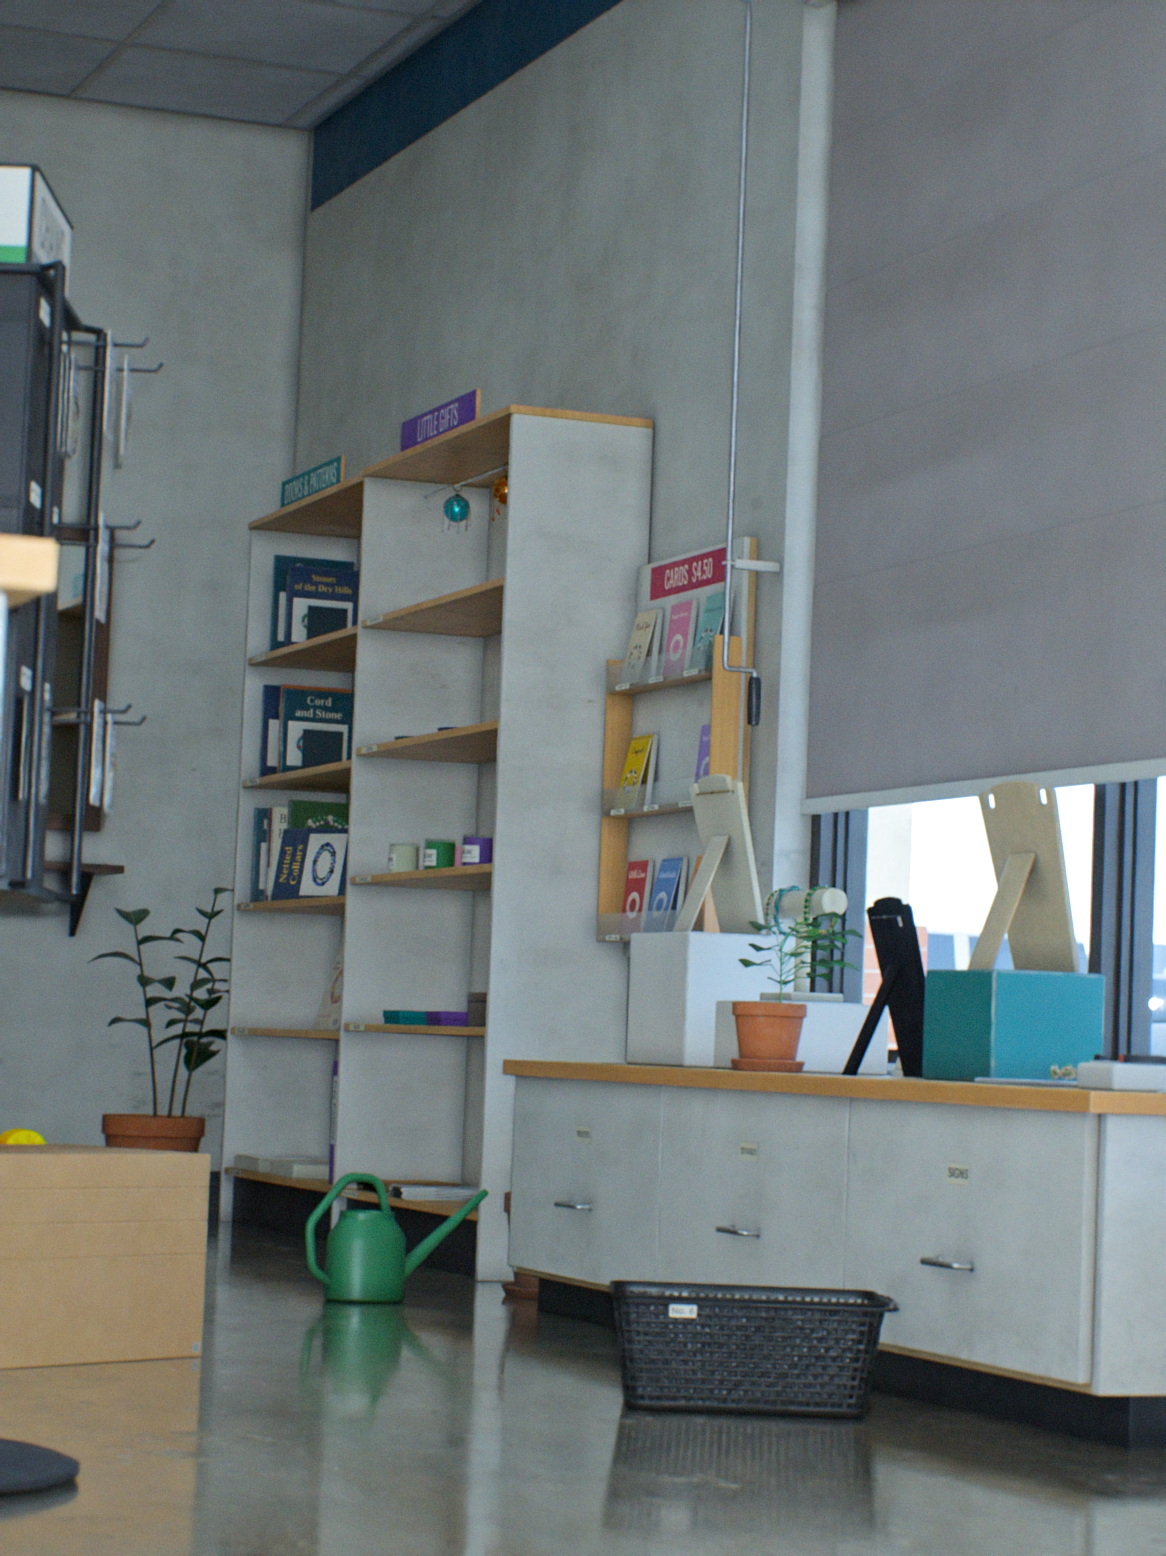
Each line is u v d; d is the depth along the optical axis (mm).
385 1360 5386
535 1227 6366
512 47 8464
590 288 7878
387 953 8221
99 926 9671
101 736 3820
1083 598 5810
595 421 7424
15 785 3759
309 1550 3380
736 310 6834
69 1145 5475
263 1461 4063
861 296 6681
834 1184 5239
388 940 8224
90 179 9777
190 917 9768
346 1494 3801
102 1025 9659
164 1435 4282
